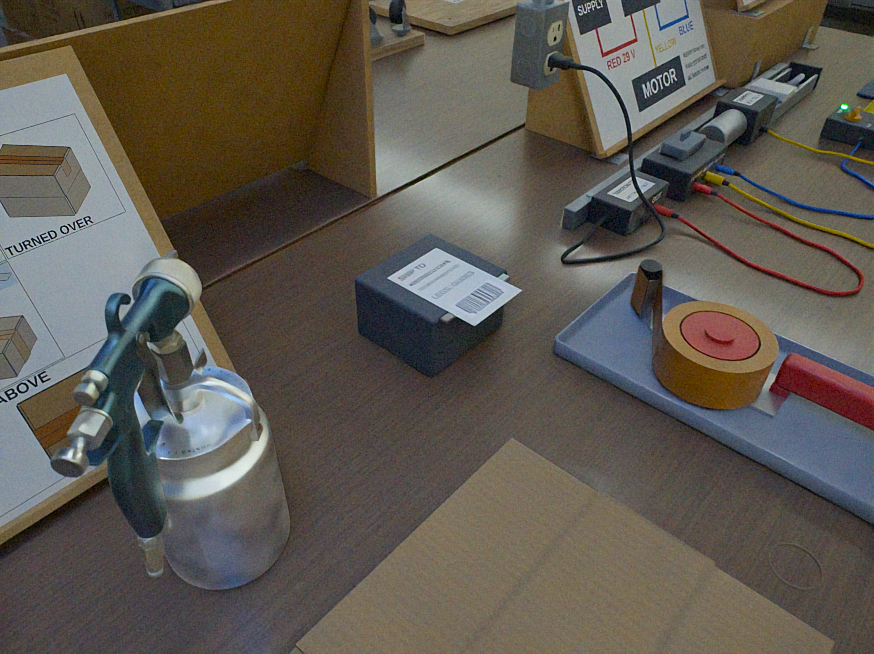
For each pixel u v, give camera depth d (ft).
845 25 14.166
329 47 2.829
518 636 1.577
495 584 1.676
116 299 1.121
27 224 1.776
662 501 1.904
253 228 2.967
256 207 3.106
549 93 3.611
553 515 1.833
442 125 3.843
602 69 3.496
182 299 1.283
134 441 1.174
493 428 2.101
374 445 2.040
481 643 1.564
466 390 2.226
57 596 1.657
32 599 1.650
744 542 1.808
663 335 2.180
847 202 3.242
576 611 1.626
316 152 3.295
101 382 1.072
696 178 3.200
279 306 2.549
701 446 2.060
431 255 2.384
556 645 1.563
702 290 2.675
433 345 2.169
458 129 3.805
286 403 2.166
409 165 3.456
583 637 1.578
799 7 4.589
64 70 1.829
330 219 3.037
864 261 2.854
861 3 11.706
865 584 1.721
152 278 1.265
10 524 1.741
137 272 1.965
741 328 2.197
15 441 1.768
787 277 2.730
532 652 1.550
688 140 3.262
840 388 2.045
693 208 3.171
